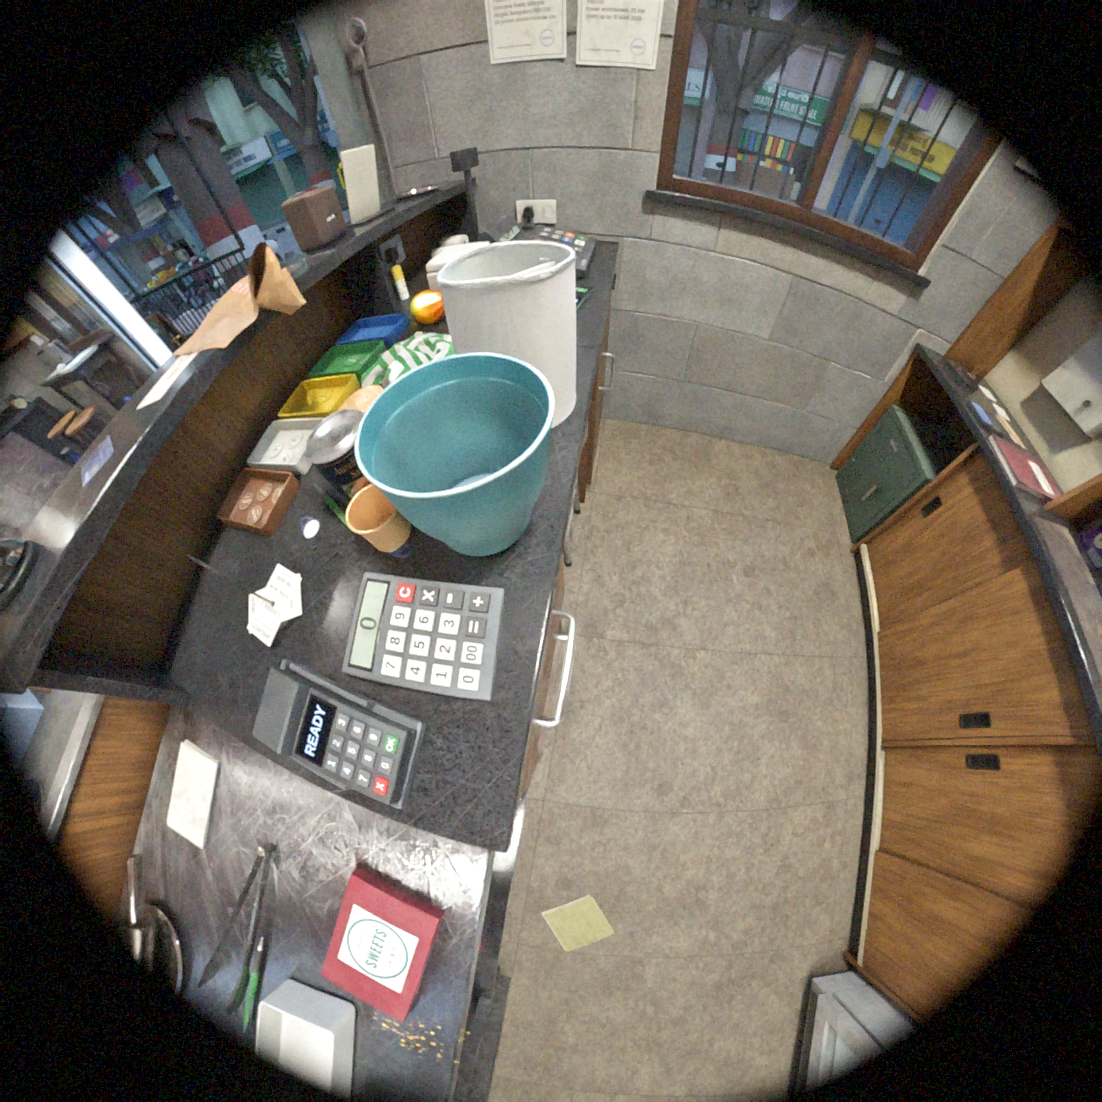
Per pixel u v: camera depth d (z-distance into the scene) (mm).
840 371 1138
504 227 703
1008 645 517
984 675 572
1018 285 509
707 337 1208
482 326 337
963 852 453
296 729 259
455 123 584
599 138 617
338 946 205
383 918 230
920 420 1074
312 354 596
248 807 285
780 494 1536
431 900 261
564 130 604
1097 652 318
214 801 279
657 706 1146
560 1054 519
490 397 374
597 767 1056
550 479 459
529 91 508
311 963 199
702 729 1101
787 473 1595
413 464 383
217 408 401
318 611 378
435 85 483
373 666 332
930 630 824
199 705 306
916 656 866
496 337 351
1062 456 540
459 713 333
